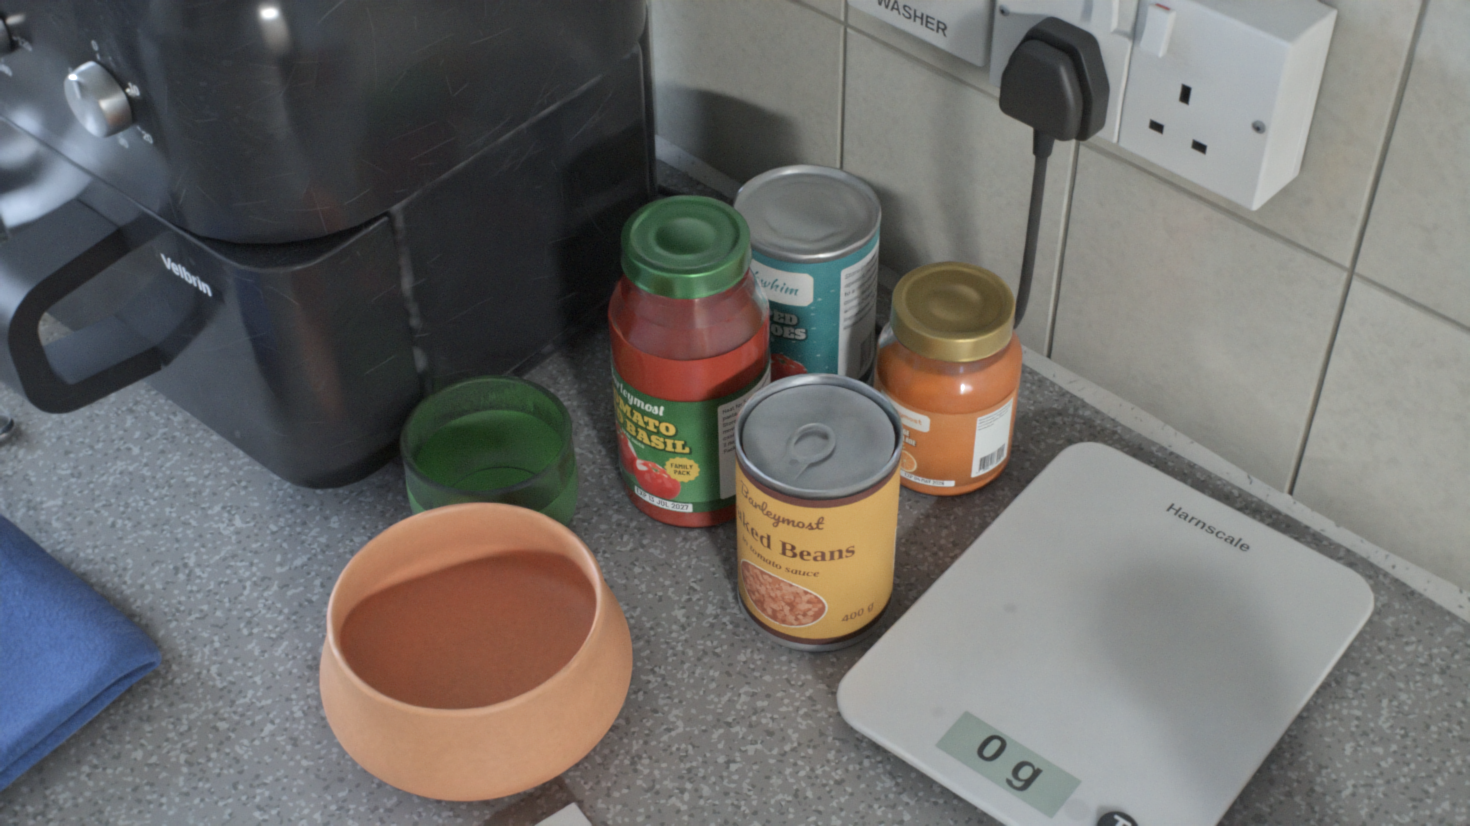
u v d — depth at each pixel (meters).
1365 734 0.850
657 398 0.879
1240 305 0.904
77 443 0.991
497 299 0.953
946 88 0.967
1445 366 0.838
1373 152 0.805
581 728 0.812
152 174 0.835
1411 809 0.822
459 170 0.886
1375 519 0.916
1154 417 0.987
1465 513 0.874
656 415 0.887
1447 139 0.776
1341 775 0.835
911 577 0.919
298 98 0.793
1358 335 0.863
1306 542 0.934
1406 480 0.889
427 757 0.794
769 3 1.030
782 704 0.865
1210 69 0.793
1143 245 0.928
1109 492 0.935
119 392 1.018
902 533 0.940
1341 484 0.919
